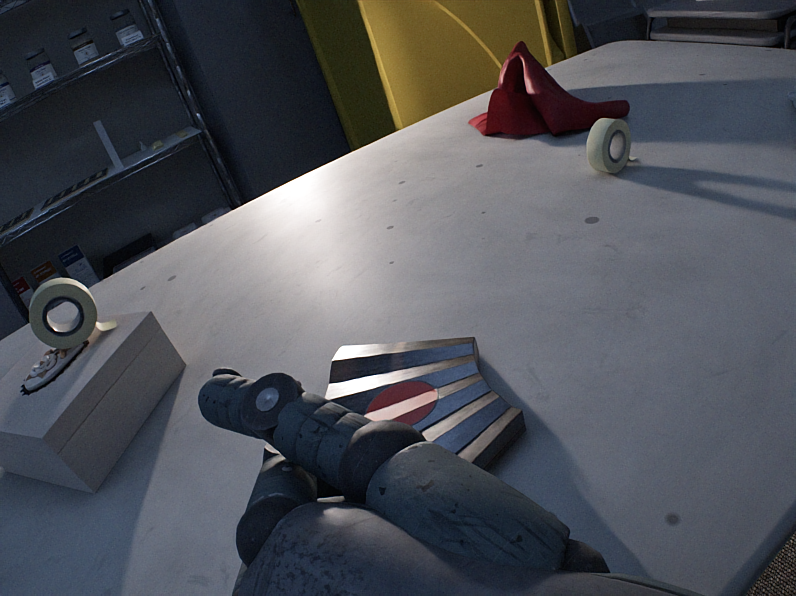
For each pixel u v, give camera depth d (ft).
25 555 0.965
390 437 0.352
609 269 1.243
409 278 1.478
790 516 0.629
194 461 1.096
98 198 7.011
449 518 0.280
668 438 0.812
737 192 1.357
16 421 1.062
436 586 0.245
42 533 1.013
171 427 1.219
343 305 1.459
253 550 0.309
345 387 1.083
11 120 5.977
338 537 0.284
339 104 6.152
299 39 6.248
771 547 0.607
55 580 0.891
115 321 1.338
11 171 6.209
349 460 0.349
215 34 5.708
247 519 0.322
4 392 1.203
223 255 2.037
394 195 2.026
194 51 5.667
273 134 6.550
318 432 0.377
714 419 0.809
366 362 1.129
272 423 0.398
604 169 1.630
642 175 1.597
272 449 0.469
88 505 1.058
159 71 6.821
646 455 0.801
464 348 1.077
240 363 1.367
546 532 0.273
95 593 0.848
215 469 1.059
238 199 6.949
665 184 1.508
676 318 1.035
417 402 0.985
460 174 2.015
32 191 6.463
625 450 0.822
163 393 1.341
